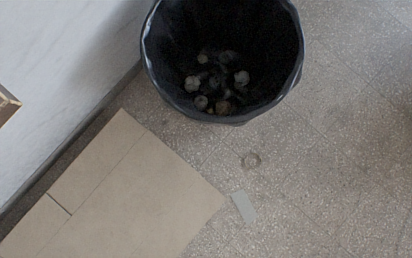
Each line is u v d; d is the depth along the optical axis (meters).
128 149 1.126
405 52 1.229
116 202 1.113
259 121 1.212
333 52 1.230
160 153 1.125
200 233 1.185
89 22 0.744
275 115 1.214
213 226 1.187
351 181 1.197
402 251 1.180
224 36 1.097
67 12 0.659
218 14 0.985
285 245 1.182
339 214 1.189
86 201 1.114
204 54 1.221
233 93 1.183
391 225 1.187
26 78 0.707
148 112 1.215
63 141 1.124
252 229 1.186
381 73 1.224
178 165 1.122
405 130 1.210
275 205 1.192
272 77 0.852
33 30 0.618
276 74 0.823
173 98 0.756
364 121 1.212
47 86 0.797
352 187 1.196
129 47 1.010
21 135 0.869
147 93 1.220
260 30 0.909
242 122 0.755
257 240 1.183
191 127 1.211
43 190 1.196
